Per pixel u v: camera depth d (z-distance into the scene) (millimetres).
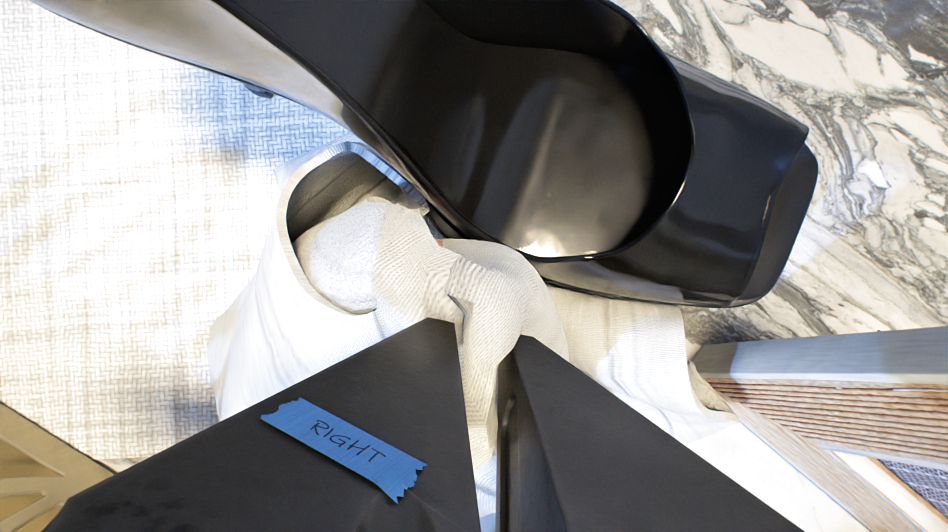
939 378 143
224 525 50
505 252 130
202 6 95
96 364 261
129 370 261
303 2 145
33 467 259
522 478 77
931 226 265
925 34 266
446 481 62
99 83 262
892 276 265
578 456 71
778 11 265
